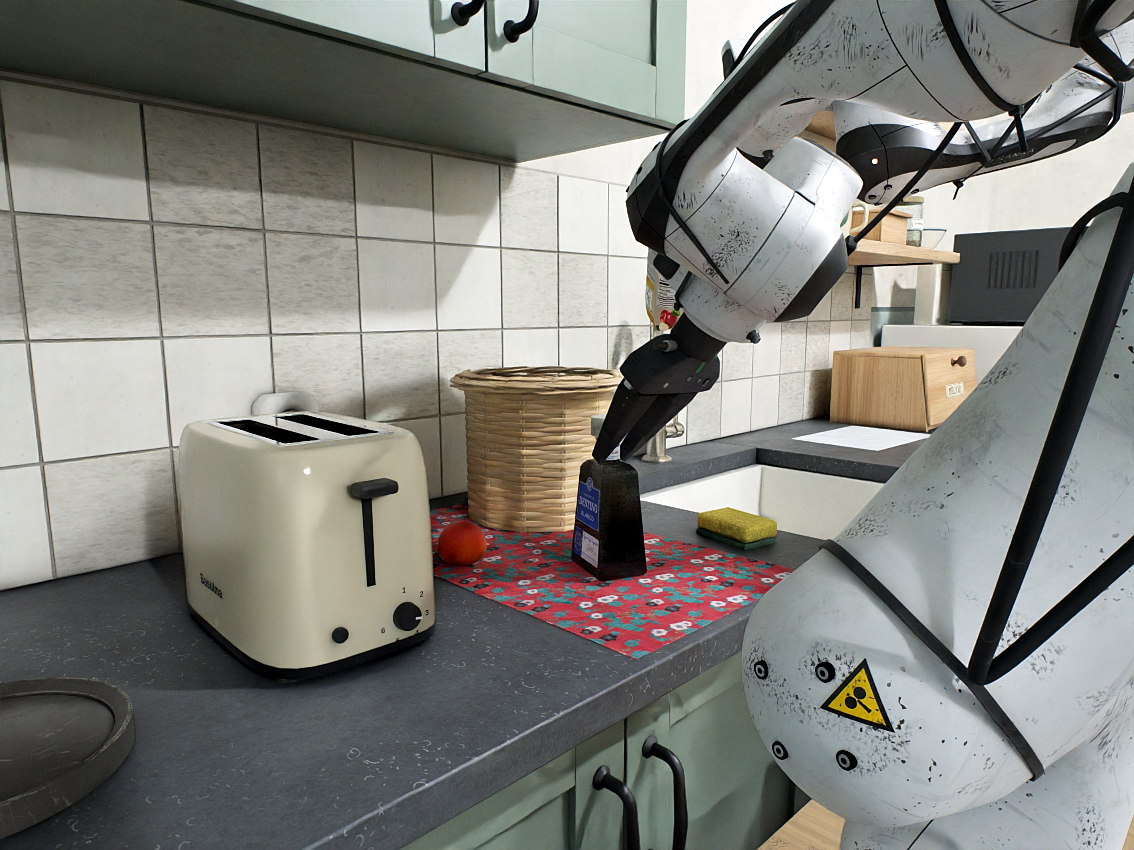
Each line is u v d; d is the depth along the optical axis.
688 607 0.774
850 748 0.263
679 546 0.973
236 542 0.625
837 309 2.148
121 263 0.871
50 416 0.838
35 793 0.446
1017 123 0.423
